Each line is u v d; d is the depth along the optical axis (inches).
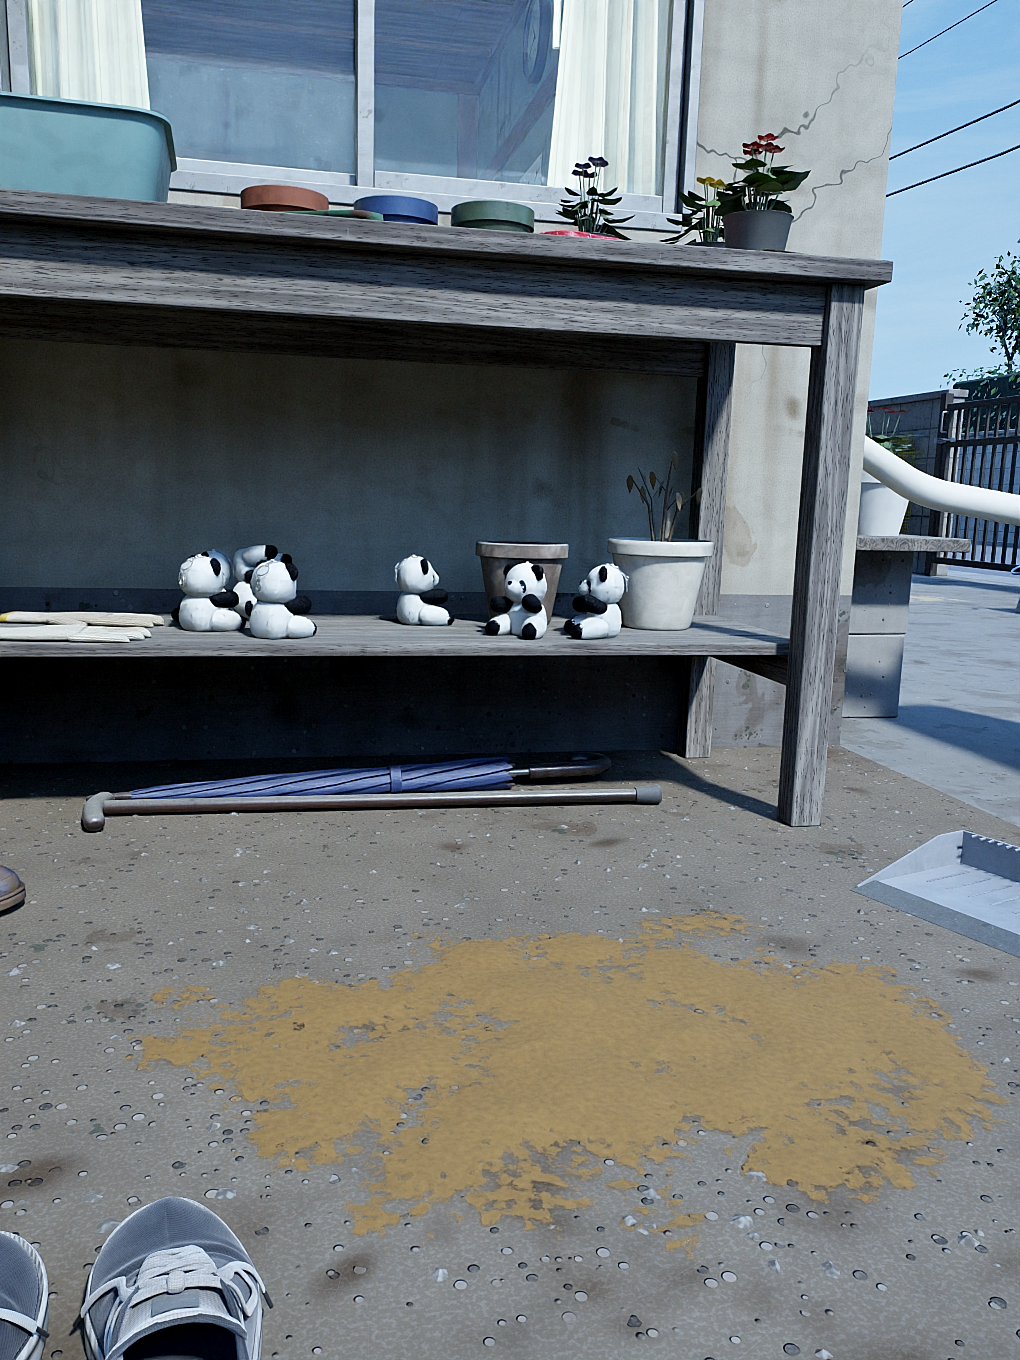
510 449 77.30
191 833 60.20
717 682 83.60
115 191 56.15
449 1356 24.42
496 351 73.51
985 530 275.76
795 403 81.11
